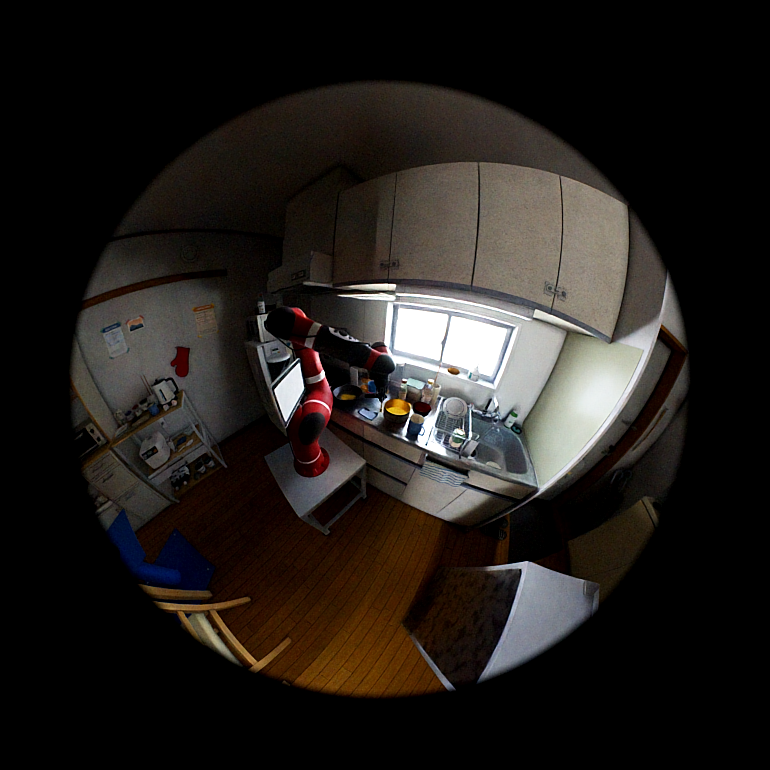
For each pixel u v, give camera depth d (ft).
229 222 1.613
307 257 1.815
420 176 0.841
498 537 2.266
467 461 1.942
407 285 1.888
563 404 1.405
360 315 3.588
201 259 1.763
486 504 1.996
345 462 2.462
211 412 3.584
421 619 0.783
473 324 2.667
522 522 2.611
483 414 2.804
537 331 1.796
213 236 1.662
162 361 1.775
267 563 1.599
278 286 2.405
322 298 3.938
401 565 2.081
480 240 1.061
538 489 1.311
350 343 1.490
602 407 0.668
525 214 0.599
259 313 3.234
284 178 1.004
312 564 1.898
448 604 0.805
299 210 1.787
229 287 2.970
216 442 3.841
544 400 1.950
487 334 2.594
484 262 1.177
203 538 1.313
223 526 1.874
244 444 4.448
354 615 1.024
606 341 0.607
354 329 3.866
